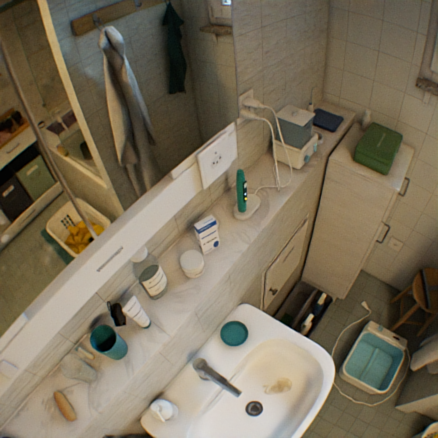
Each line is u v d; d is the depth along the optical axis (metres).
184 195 0.572
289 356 1.050
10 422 0.554
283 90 1.028
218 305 0.941
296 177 1.055
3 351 0.341
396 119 1.189
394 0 0.797
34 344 0.395
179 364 0.912
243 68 0.783
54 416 0.588
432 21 0.770
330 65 1.220
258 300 1.337
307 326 1.724
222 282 0.877
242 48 0.734
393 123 1.214
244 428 0.924
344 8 0.964
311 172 1.091
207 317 0.912
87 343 0.728
